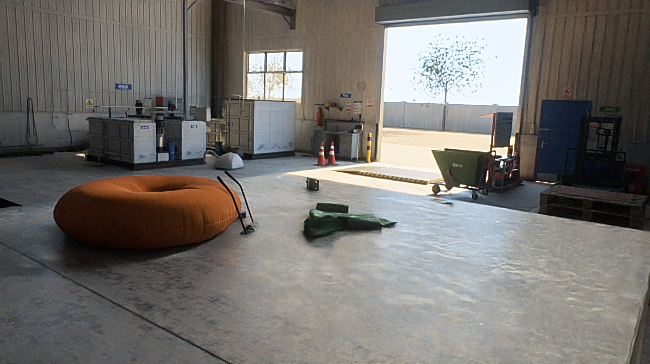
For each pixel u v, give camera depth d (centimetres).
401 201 158.2
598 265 99.5
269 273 87.1
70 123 1516.7
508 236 119.6
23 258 89.7
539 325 70.4
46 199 811.5
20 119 1401.9
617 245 115.4
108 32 1578.0
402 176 1186.1
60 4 1450.1
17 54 1375.7
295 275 86.6
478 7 1253.2
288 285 81.8
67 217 96.8
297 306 73.5
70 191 103.6
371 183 1115.9
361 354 60.1
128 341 61.0
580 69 1166.4
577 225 134.4
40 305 70.2
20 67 1386.0
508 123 1120.6
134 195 98.3
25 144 1421.0
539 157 1242.9
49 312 68.1
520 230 126.1
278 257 96.3
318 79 1655.4
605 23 1123.9
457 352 61.6
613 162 897.5
